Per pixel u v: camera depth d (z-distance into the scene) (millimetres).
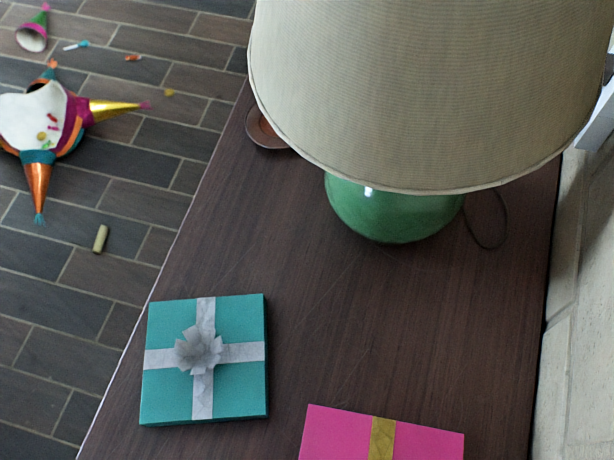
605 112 536
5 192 1784
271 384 611
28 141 1828
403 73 313
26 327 1569
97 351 1524
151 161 1806
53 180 1794
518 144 359
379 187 384
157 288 672
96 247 1644
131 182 1773
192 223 710
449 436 491
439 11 280
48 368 1511
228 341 604
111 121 1892
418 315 636
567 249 608
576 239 587
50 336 1552
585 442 447
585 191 608
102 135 1867
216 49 2016
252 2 2116
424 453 486
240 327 610
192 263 684
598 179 567
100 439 596
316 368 616
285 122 401
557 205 693
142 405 578
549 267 660
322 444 494
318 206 710
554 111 352
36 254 1674
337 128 364
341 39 315
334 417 504
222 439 588
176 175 1775
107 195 1755
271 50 378
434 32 290
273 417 595
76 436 1425
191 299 629
